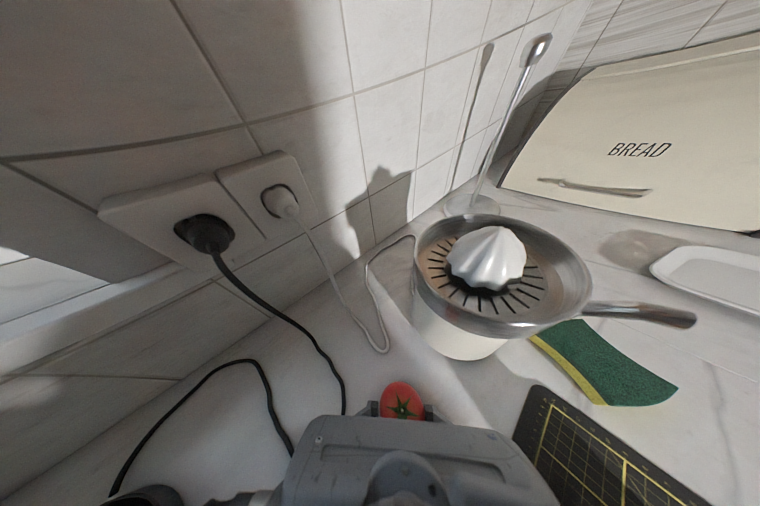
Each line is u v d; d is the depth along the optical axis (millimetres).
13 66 139
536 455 219
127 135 166
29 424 243
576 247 391
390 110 299
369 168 330
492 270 173
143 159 176
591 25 537
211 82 176
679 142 374
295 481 138
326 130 252
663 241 378
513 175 525
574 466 214
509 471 143
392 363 290
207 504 145
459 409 247
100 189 173
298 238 313
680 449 222
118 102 158
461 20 305
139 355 263
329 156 272
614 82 440
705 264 336
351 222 373
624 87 426
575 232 417
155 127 171
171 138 178
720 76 374
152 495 230
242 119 197
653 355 270
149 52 156
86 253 188
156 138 174
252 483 234
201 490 239
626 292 324
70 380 238
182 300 254
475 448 160
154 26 153
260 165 200
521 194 530
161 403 304
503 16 356
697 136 367
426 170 444
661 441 225
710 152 361
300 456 154
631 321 296
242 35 175
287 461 240
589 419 233
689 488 209
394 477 133
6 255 246
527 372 265
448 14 286
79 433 278
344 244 395
